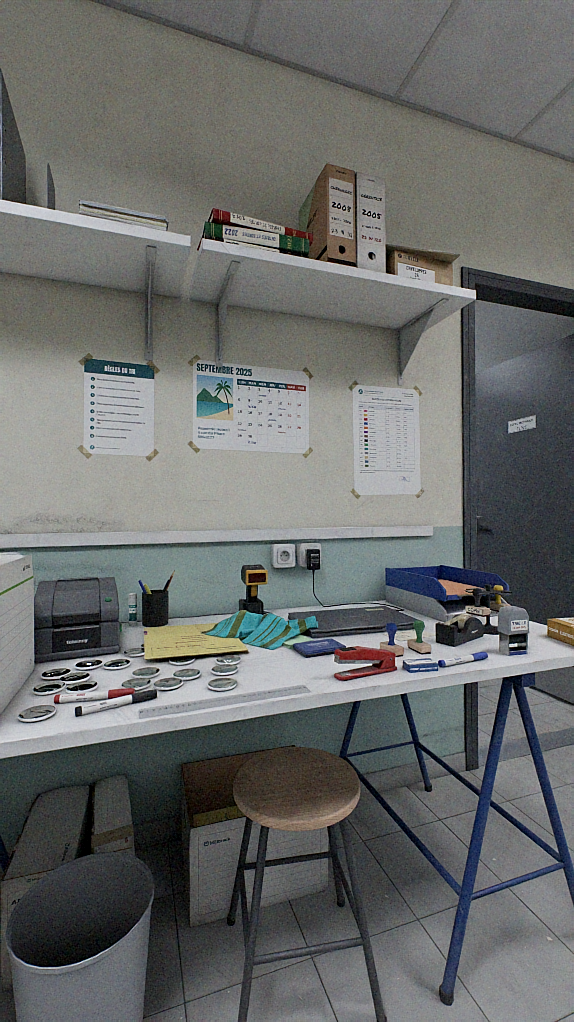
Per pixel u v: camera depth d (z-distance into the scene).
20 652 0.891
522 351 3.031
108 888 1.035
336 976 1.054
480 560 3.148
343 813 0.961
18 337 1.354
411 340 1.714
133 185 1.463
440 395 1.854
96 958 0.799
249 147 1.591
